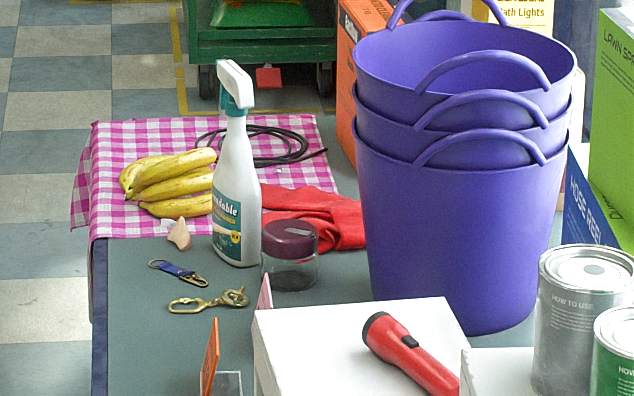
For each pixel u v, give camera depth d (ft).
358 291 8.142
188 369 7.443
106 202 8.984
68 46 17.656
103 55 17.423
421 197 7.447
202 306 7.935
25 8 18.776
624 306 5.169
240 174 8.204
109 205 8.960
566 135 7.817
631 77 6.162
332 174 9.412
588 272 5.425
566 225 7.031
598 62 6.481
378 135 7.497
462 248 7.513
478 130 7.222
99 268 8.314
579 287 5.289
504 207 7.452
